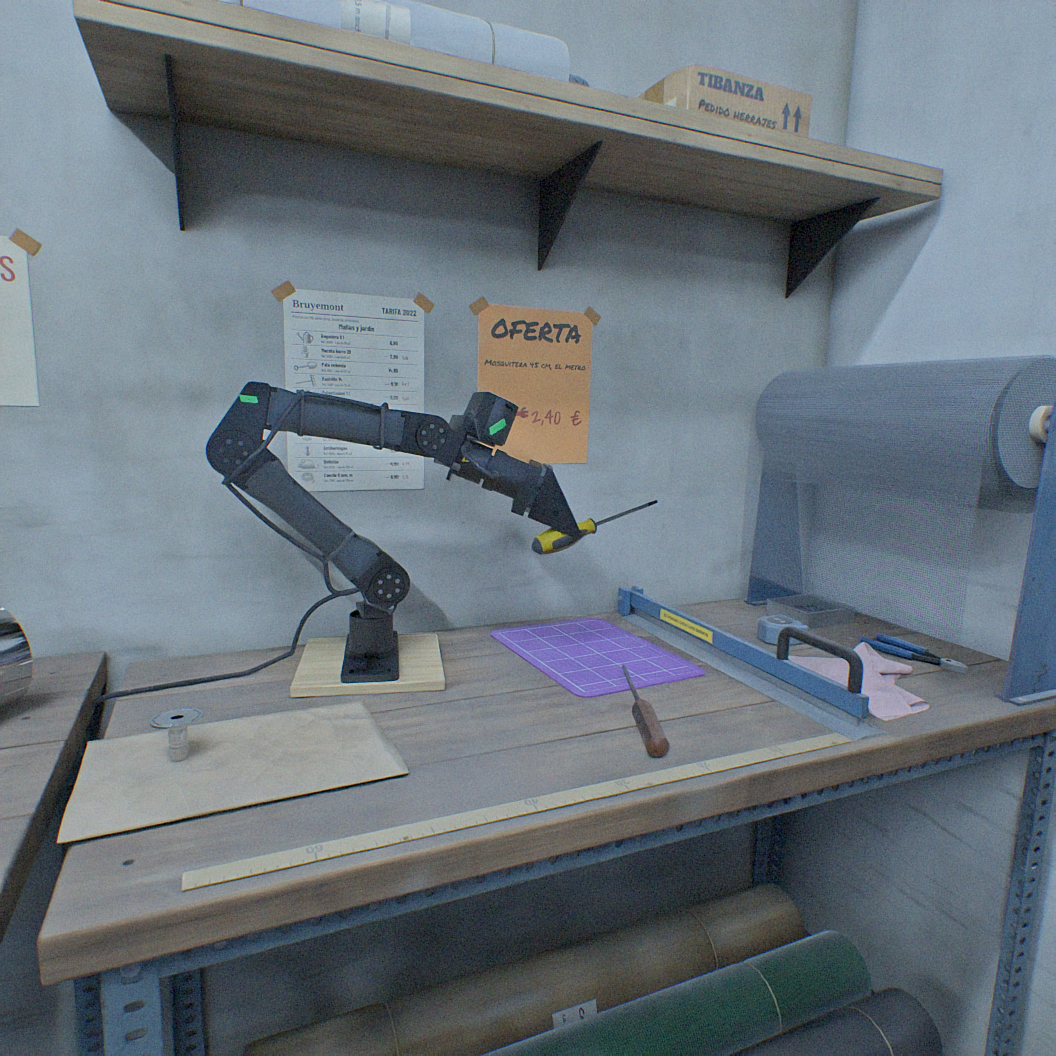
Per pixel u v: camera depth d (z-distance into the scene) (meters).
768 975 1.213
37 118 0.878
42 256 0.901
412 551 1.159
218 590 1.048
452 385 1.142
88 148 0.903
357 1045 1.047
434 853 0.604
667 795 0.699
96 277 0.928
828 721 0.866
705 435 1.357
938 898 1.265
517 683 0.969
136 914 0.516
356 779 0.695
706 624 1.106
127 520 0.986
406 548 1.154
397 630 1.170
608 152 1.009
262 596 1.075
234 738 0.786
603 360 1.244
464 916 1.309
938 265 1.216
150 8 0.711
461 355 1.140
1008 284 1.111
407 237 1.078
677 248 1.269
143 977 0.551
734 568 1.437
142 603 1.011
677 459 1.340
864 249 1.352
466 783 0.707
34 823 0.608
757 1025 1.156
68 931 0.499
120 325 0.947
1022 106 1.081
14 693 0.773
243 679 0.959
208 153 0.957
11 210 0.882
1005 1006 1.070
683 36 1.209
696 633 1.122
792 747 0.797
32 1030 1.041
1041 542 0.920
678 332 1.297
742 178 1.105
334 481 1.091
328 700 0.897
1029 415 0.920
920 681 1.014
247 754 0.748
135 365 0.961
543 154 1.023
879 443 1.042
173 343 0.975
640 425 1.295
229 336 1.001
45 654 0.972
